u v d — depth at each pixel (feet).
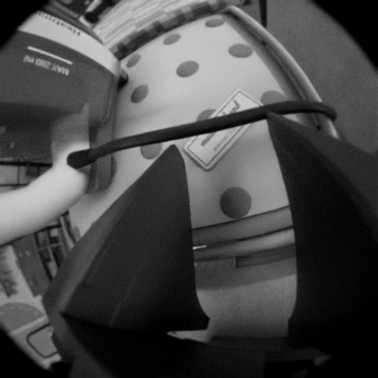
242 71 0.257
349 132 0.796
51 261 4.995
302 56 0.944
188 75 0.305
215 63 0.279
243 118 0.176
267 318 0.258
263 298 0.268
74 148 0.292
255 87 0.251
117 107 0.394
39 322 2.976
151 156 0.346
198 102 0.301
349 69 0.415
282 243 0.225
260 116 0.171
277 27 0.951
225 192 0.287
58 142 0.271
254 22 0.200
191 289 0.201
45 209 0.215
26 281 3.089
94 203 0.441
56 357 2.235
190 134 0.201
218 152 0.286
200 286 0.340
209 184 0.301
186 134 0.201
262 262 0.460
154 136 0.211
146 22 0.305
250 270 0.345
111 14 0.409
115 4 0.391
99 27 0.436
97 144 0.318
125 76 0.353
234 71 0.264
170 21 0.303
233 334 0.292
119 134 0.389
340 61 0.459
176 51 0.315
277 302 0.252
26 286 3.275
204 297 0.326
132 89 0.372
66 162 0.280
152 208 0.165
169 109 0.328
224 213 0.290
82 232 0.485
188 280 0.199
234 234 0.294
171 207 0.196
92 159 0.267
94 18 0.395
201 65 0.292
